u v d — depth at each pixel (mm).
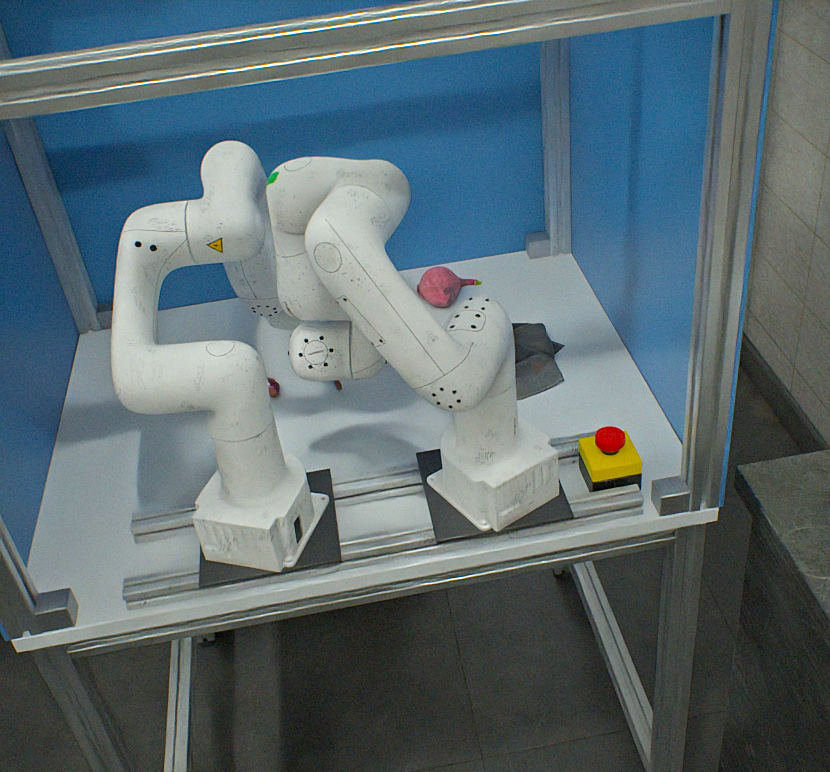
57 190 1671
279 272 1187
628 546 1338
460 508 1291
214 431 1176
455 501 1299
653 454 1403
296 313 1207
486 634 2275
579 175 1718
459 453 1269
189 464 1478
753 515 1300
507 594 2364
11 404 1388
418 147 1742
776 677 1372
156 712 2187
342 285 1034
